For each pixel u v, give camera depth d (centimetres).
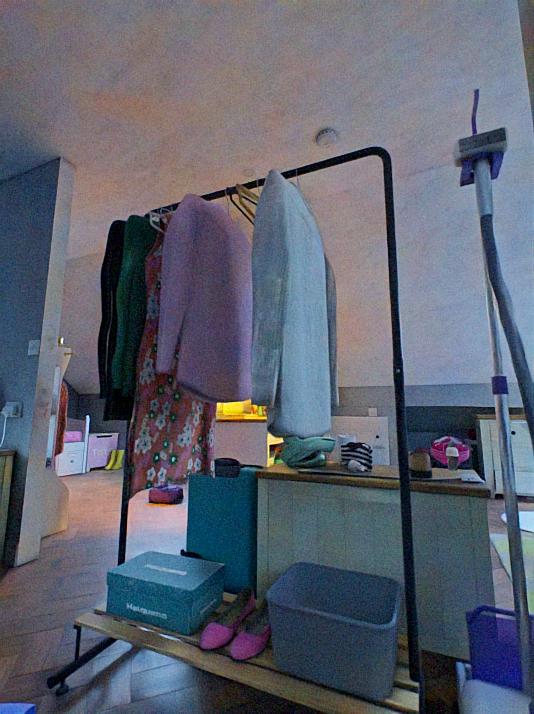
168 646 93.1
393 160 219.2
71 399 554.3
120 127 194.5
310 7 136.7
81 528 239.4
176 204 133.2
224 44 150.5
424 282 283.2
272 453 293.7
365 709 73.5
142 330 113.0
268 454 276.3
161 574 108.6
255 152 212.9
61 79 166.6
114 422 527.5
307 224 109.4
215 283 107.8
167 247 100.5
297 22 141.9
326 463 146.2
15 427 196.8
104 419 106.3
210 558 151.3
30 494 188.7
